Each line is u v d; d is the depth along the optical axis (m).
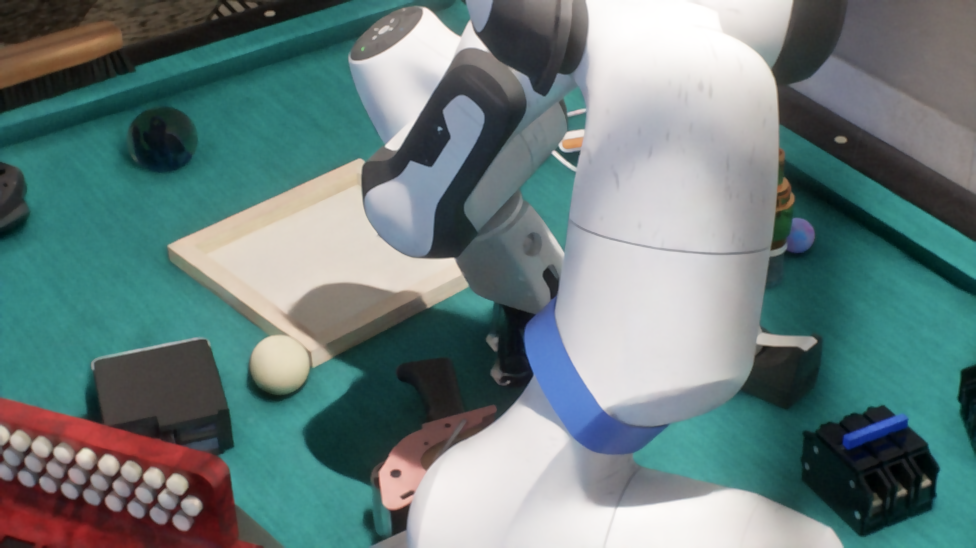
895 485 1.522
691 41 0.946
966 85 3.310
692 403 0.965
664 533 0.982
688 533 0.979
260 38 2.256
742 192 0.942
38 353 1.799
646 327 0.949
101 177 2.072
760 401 1.697
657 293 0.945
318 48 2.313
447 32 1.428
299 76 2.257
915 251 1.867
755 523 0.982
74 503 1.248
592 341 0.965
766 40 1.014
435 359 1.691
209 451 1.659
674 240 0.938
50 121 2.138
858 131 2.025
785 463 1.624
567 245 0.987
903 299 1.823
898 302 1.820
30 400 1.738
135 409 1.644
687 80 0.931
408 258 1.909
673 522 0.985
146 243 1.956
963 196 1.904
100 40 2.150
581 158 0.977
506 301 1.596
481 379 1.739
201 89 2.237
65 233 1.978
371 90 1.436
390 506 1.504
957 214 1.875
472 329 1.806
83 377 1.764
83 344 1.809
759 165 0.948
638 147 0.938
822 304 1.821
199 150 2.115
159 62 2.212
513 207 1.534
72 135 2.153
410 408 1.706
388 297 1.823
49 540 1.233
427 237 1.354
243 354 1.785
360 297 1.853
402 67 1.416
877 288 1.841
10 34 4.019
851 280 1.854
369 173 1.364
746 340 0.973
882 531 1.549
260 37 2.259
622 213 0.945
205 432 1.647
